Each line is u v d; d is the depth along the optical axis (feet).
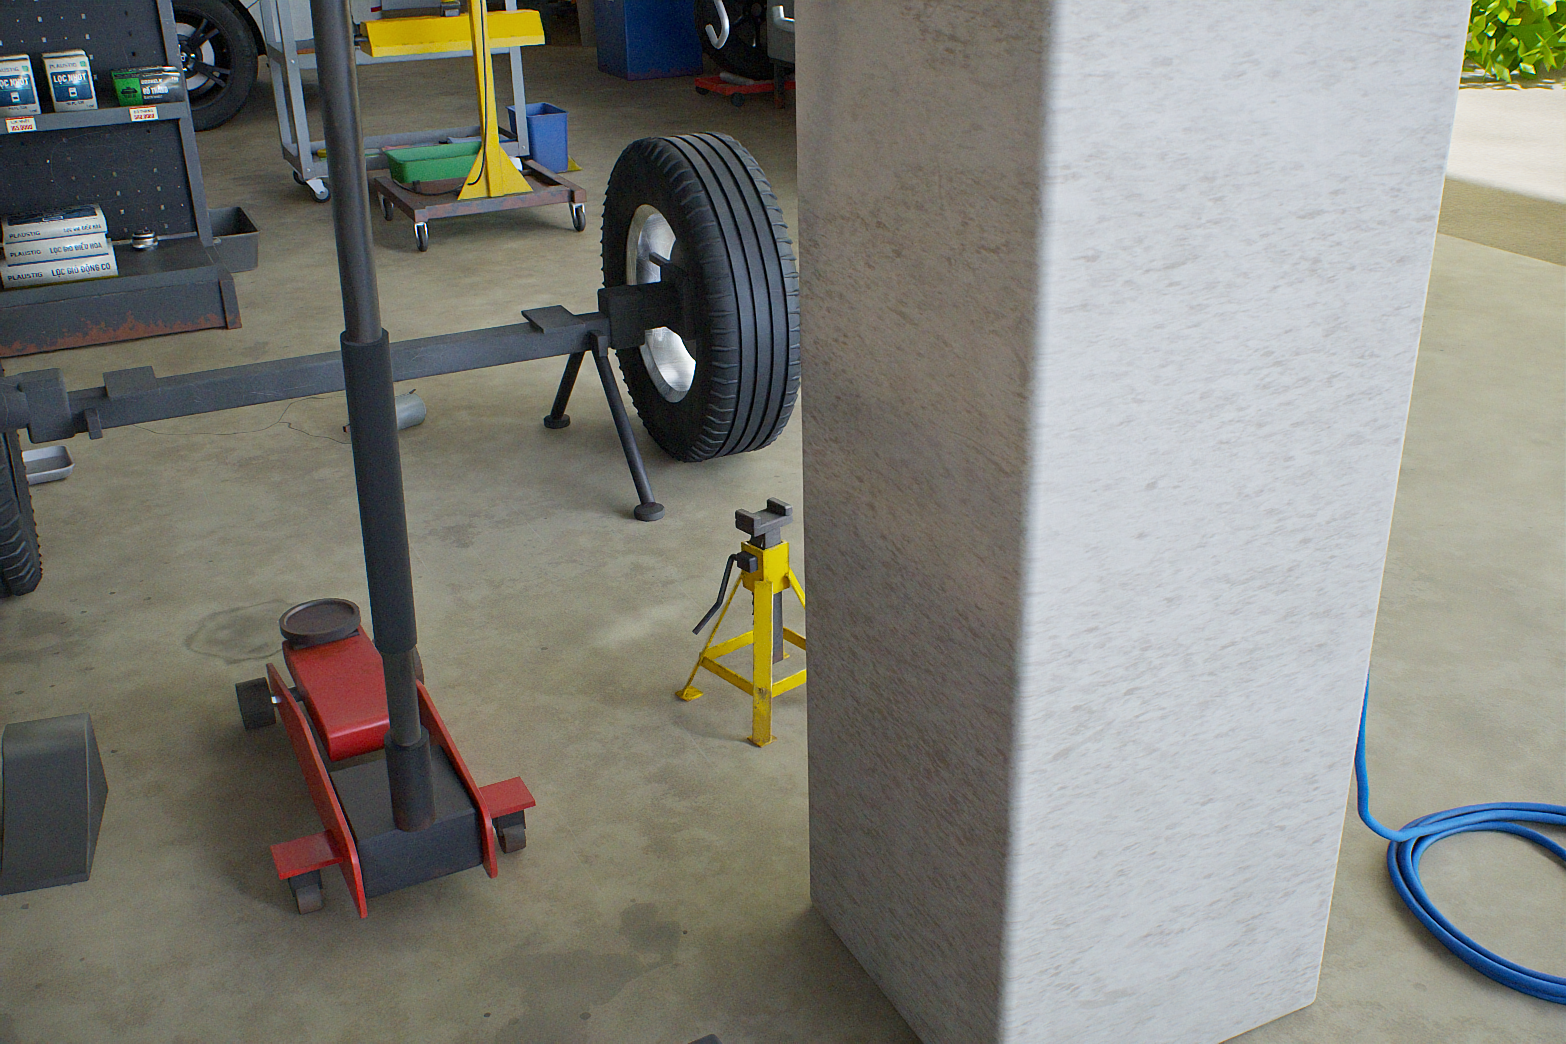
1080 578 3.970
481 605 8.075
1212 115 3.608
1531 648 7.423
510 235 15.672
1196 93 3.564
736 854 6.052
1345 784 4.804
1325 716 4.633
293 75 16.546
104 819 6.355
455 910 5.768
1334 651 4.538
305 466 9.940
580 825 6.252
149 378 8.380
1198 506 4.064
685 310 9.470
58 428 8.174
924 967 4.915
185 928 5.701
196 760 6.755
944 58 3.739
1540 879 5.799
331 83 4.051
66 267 12.250
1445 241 14.683
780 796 6.412
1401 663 7.317
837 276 4.498
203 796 6.496
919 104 3.888
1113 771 4.301
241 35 21.614
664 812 6.324
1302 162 3.785
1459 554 8.394
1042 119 3.431
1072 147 3.467
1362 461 4.285
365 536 4.856
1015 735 4.101
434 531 8.957
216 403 8.514
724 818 6.276
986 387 3.868
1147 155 3.567
